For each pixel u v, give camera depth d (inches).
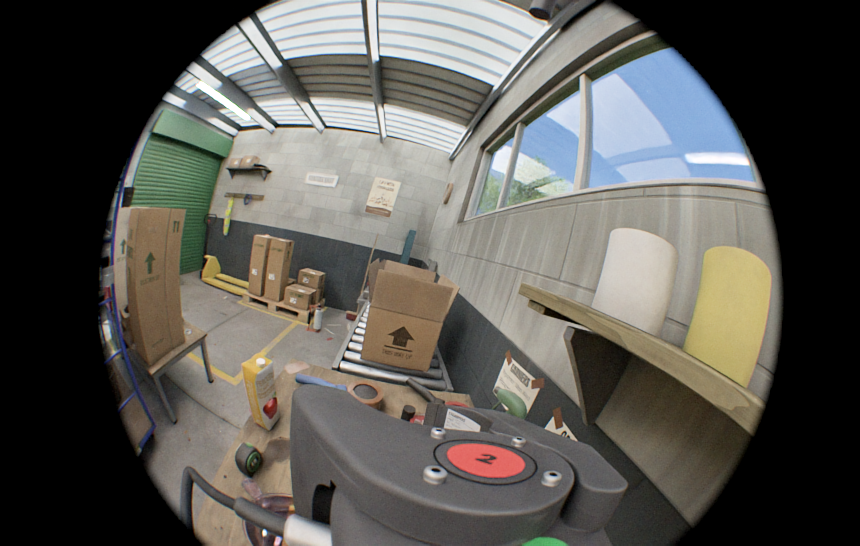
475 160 67.93
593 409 11.20
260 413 13.47
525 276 27.25
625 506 5.33
